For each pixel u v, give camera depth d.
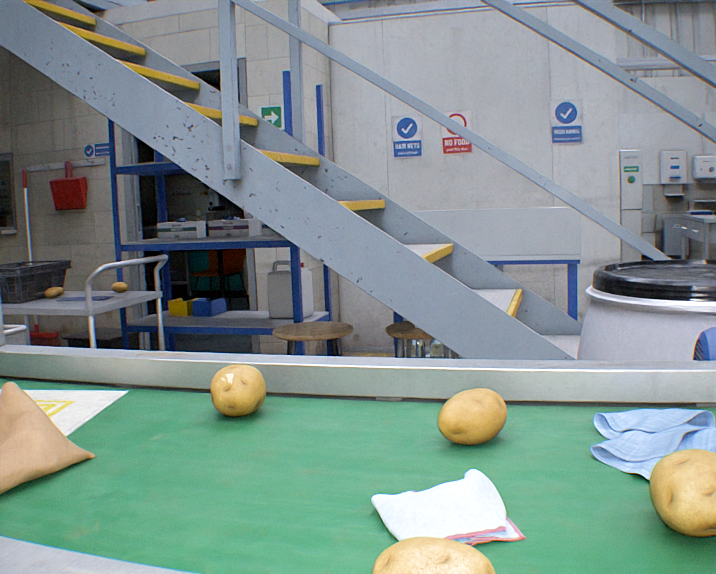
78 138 4.820
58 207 4.881
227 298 8.615
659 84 7.592
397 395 1.020
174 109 2.343
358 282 2.246
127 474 0.755
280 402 1.031
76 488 0.714
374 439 0.855
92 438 0.879
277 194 2.282
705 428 0.764
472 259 2.870
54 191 4.842
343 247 2.245
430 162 4.995
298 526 0.624
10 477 0.688
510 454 0.782
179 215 9.339
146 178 9.178
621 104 7.733
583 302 4.831
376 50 4.996
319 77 4.878
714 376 0.900
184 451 0.829
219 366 1.090
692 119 2.586
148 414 0.984
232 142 2.257
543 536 0.582
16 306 2.887
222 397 0.930
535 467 0.739
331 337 2.613
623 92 7.710
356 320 5.280
